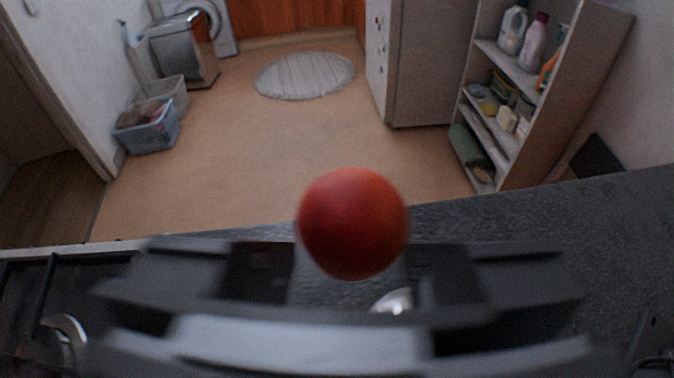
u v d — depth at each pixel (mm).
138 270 58
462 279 67
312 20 2442
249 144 1737
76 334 227
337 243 120
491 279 56
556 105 810
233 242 68
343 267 124
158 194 1527
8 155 1721
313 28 2508
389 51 1317
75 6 1121
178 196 1510
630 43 577
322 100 1983
